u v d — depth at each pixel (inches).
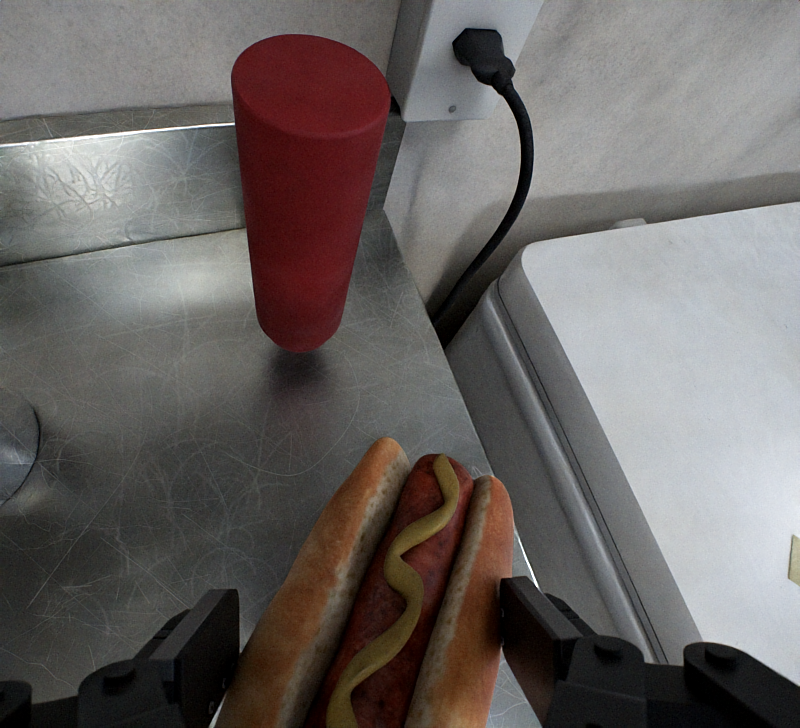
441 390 13.41
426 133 15.00
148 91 10.39
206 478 10.90
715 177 25.70
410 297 14.51
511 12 9.98
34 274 11.92
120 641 9.11
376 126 5.67
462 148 16.29
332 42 6.06
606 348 15.18
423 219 19.62
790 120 22.44
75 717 2.64
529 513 19.00
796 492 14.64
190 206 12.57
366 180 6.58
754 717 2.31
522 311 16.33
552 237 25.62
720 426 15.01
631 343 15.56
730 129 21.28
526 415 17.48
